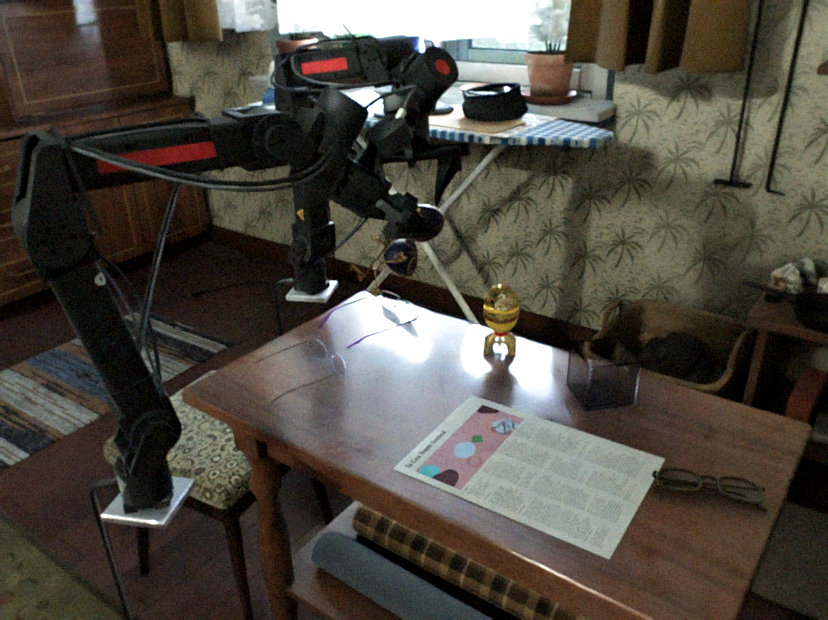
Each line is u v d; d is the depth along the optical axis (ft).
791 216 6.521
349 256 10.229
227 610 5.188
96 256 2.376
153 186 10.733
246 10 9.611
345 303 4.609
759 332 5.849
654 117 6.919
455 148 3.242
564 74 7.065
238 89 10.292
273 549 4.188
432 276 9.423
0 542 5.847
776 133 6.287
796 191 6.417
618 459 3.113
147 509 2.858
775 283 5.975
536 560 2.614
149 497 2.817
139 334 2.822
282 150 2.593
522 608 4.007
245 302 9.893
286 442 3.313
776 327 5.686
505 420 3.397
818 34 5.874
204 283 10.522
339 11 8.357
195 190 11.367
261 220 11.109
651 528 2.738
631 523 2.765
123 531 5.944
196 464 4.660
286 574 4.315
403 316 4.418
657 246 7.399
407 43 3.280
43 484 6.516
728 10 5.313
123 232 10.518
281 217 10.797
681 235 7.202
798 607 5.030
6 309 9.573
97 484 2.963
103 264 10.386
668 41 5.595
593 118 6.850
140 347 2.799
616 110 7.116
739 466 3.051
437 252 9.213
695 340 7.152
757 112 6.365
